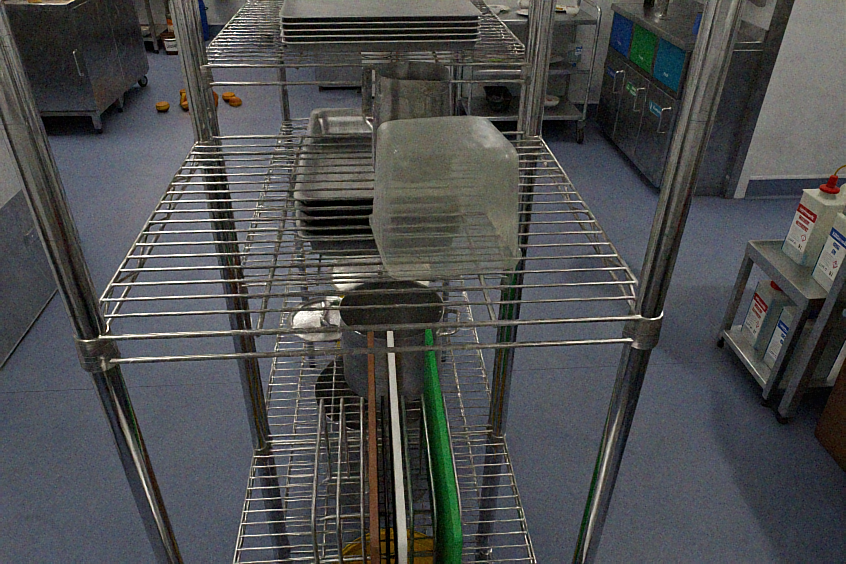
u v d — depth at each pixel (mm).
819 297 2071
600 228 746
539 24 917
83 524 1890
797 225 2273
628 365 633
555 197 3820
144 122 4854
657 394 2388
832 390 2115
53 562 1786
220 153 931
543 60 940
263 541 1849
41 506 1941
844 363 2050
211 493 1988
